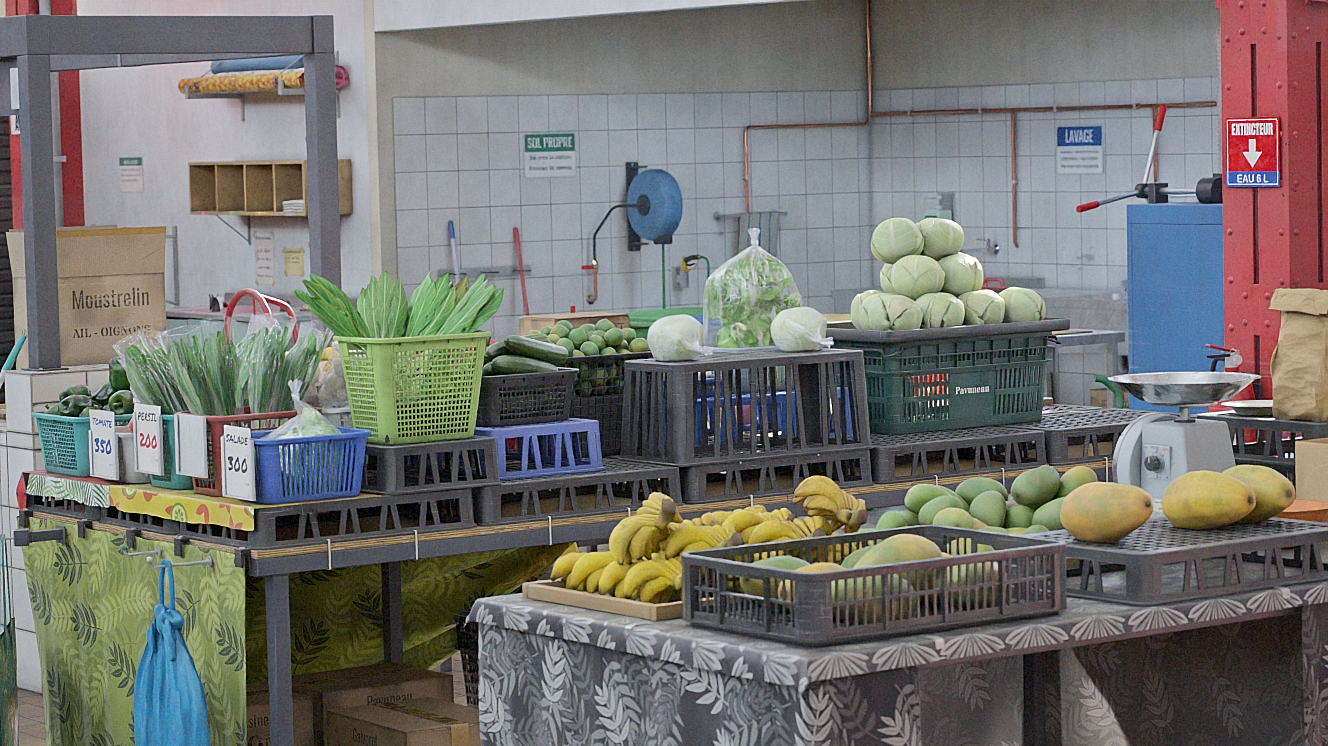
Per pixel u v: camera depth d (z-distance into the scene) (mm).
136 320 11128
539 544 7837
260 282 18663
